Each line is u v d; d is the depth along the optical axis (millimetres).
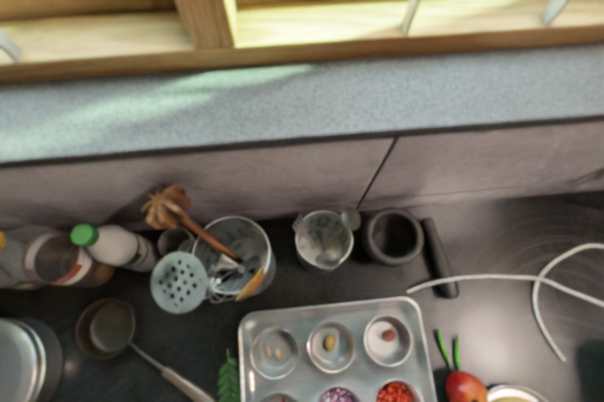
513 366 640
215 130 383
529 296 680
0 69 380
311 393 620
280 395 615
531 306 674
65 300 668
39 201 501
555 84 408
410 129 389
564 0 368
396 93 401
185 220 484
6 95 395
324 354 637
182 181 481
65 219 592
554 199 745
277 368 623
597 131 449
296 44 388
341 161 467
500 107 397
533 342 653
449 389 587
